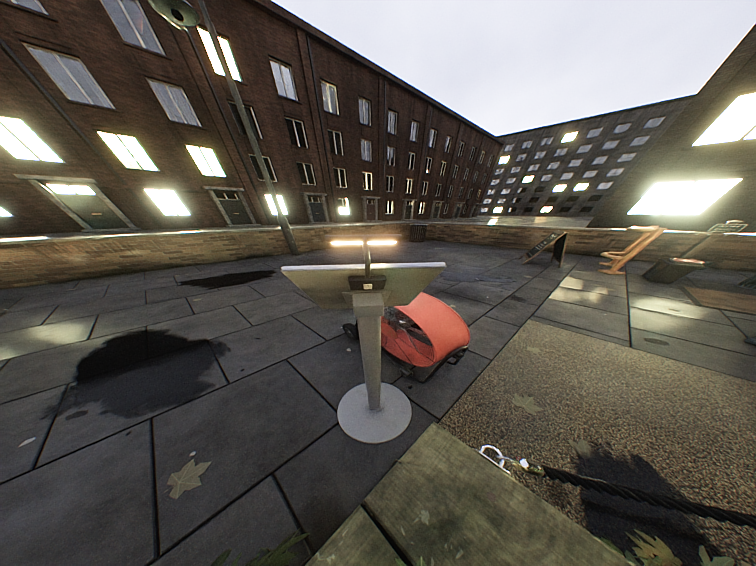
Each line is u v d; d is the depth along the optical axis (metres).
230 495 0.657
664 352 1.330
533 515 0.317
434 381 1.100
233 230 3.499
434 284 2.571
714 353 1.322
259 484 0.684
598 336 1.500
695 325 1.649
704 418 0.905
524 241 4.910
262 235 3.866
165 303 2.028
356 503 0.639
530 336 1.499
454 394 1.022
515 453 0.772
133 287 2.452
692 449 0.786
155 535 0.577
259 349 1.353
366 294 0.419
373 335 0.472
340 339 1.460
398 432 0.839
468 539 0.294
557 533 0.300
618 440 0.817
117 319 1.726
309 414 0.920
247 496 0.655
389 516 0.316
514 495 0.340
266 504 0.637
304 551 0.549
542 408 0.950
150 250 2.997
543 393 1.028
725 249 3.182
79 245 2.552
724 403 0.976
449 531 0.301
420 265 0.310
